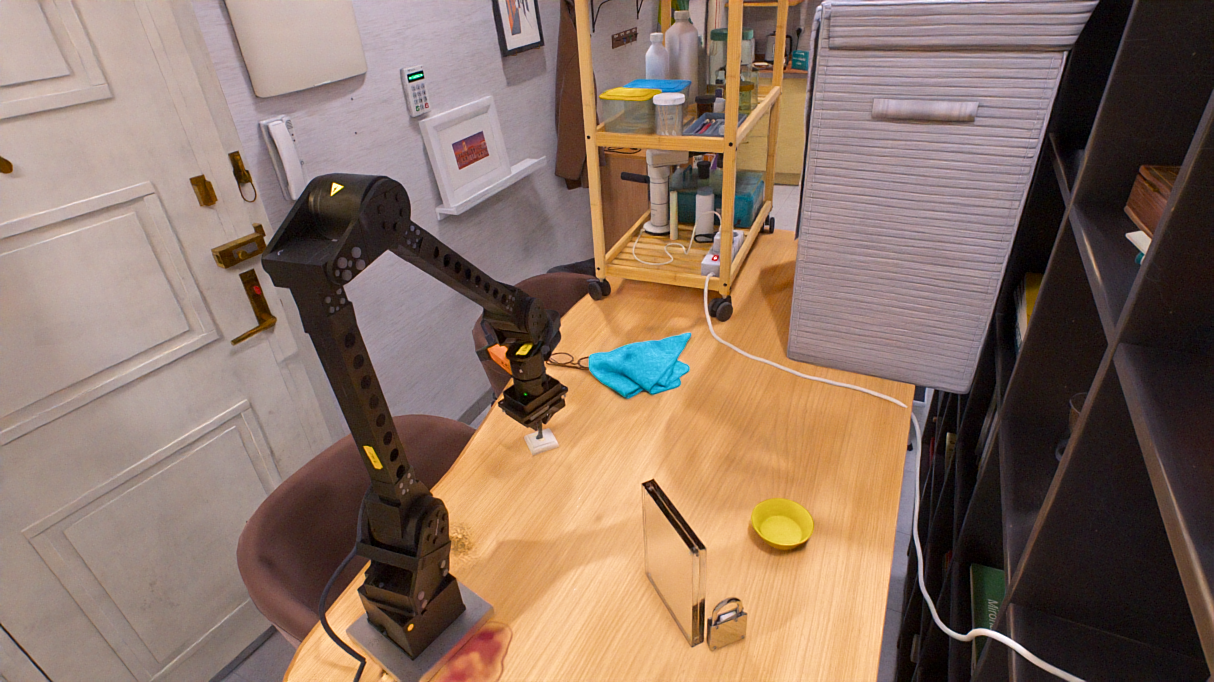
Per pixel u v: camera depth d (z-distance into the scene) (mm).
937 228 1092
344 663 826
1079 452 626
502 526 1007
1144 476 610
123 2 1338
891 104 1025
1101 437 610
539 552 959
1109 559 668
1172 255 514
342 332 628
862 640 813
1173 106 744
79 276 1379
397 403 2440
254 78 1688
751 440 1145
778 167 5271
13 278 1285
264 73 1705
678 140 1338
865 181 1104
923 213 1089
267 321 1713
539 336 1024
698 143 1326
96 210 1381
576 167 3104
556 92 3005
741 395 1258
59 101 1281
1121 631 705
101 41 1321
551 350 1087
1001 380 1107
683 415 1215
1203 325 529
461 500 1059
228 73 1638
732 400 1246
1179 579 646
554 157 3143
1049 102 943
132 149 1412
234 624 1911
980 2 901
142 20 1373
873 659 791
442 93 2355
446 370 2676
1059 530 677
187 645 1797
